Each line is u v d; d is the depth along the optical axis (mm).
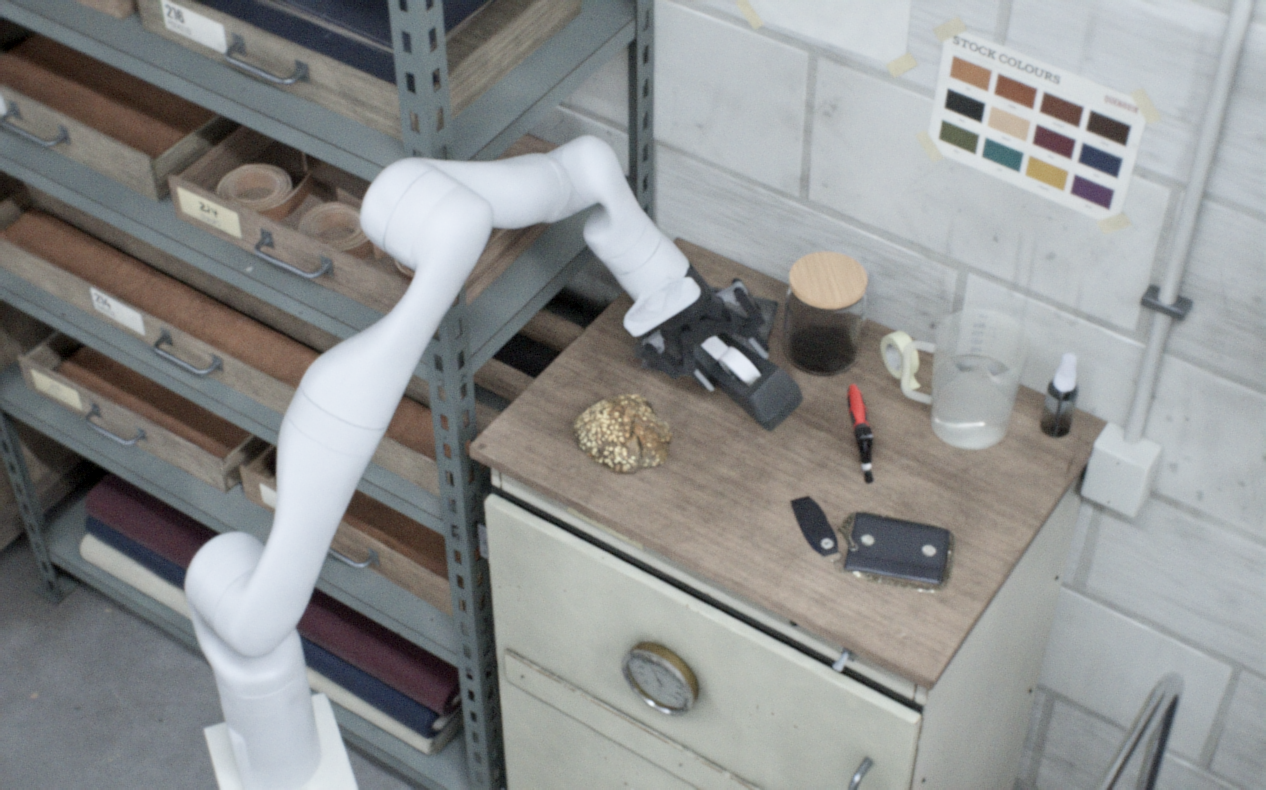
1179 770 2656
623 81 2478
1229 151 2020
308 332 2717
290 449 1827
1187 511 2362
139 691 3287
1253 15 1913
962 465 2290
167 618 3232
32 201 2949
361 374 1794
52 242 2880
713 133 2441
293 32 2295
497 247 2395
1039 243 2242
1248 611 2402
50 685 3297
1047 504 2245
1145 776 2412
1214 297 2143
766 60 2317
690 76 2405
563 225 2497
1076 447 2309
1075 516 2453
